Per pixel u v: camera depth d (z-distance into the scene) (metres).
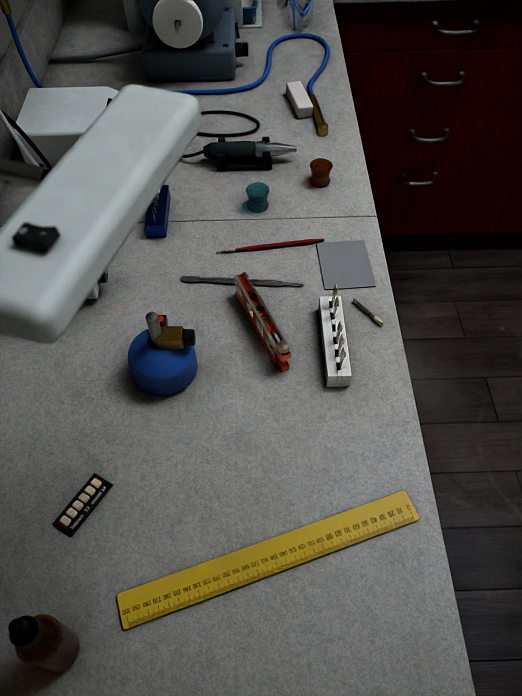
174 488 0.630
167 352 0.665
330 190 0.916
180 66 1.079
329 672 0.526
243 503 0.619
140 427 0.674
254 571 0.575
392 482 0.631
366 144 1.703
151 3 0.966
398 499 0.616
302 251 0.838
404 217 1.934
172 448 0.658
